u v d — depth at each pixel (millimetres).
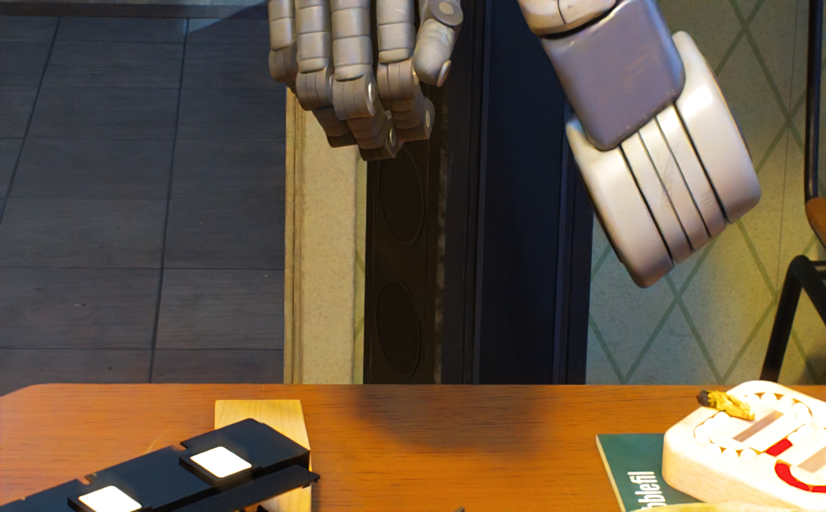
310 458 1003
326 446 1095
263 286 3504
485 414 1135
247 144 4123
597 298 2668
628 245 1157
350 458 1084
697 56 1156
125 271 3538
